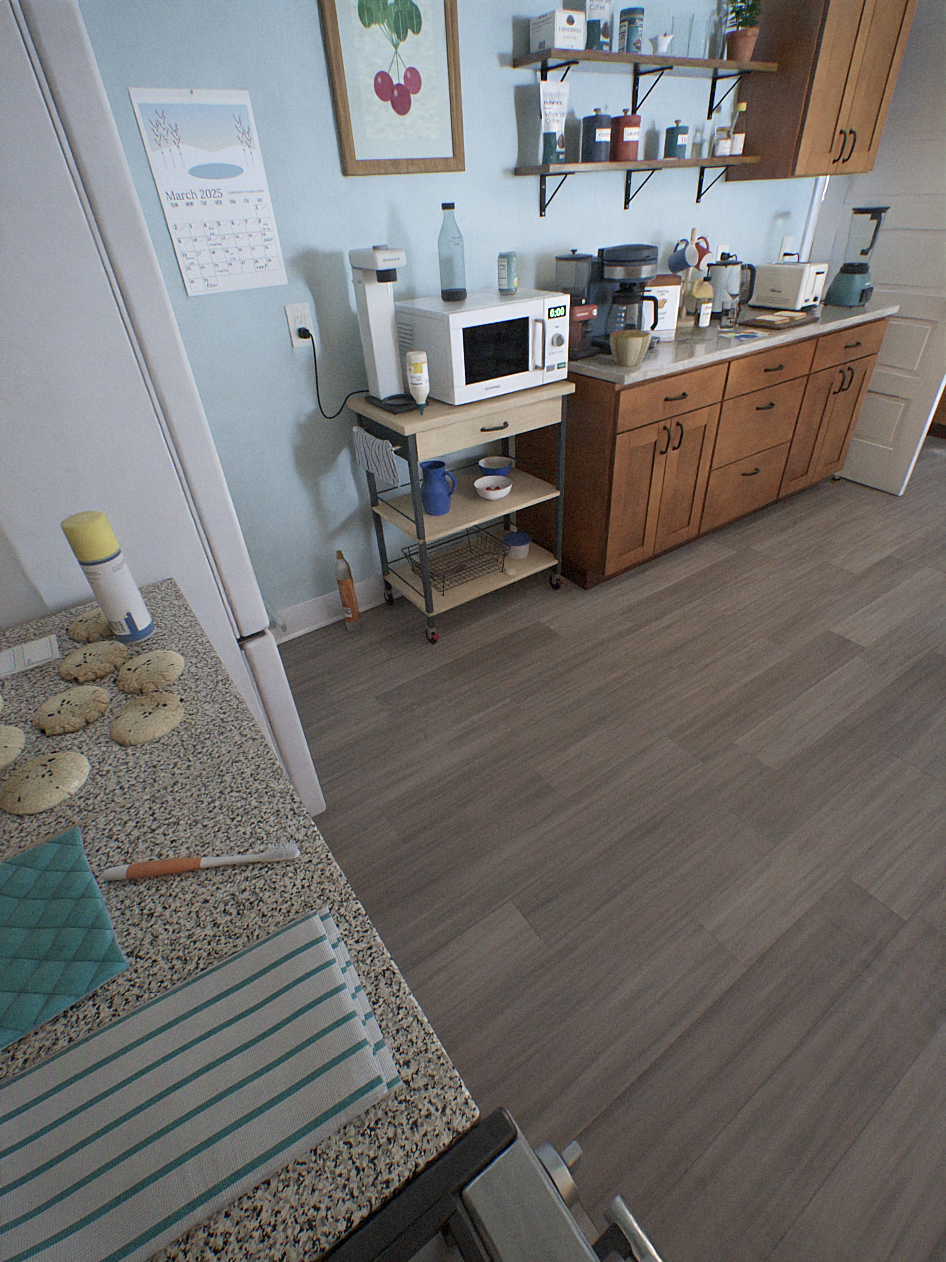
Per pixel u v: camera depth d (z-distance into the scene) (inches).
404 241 80.12
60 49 29.13
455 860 63.87
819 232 124.62
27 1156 16.39
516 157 83.44
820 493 132.03
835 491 132.49
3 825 25.77
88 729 30.31
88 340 34.82
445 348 74.23
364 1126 16.83
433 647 93.98
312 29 64.79
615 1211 20.30
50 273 32.59
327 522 92.62
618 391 83.01
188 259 67.62
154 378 37.58
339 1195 15.69
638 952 55.36
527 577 109.49
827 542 114.54
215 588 45.99
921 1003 50.89
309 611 97.47
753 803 67.86
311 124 68.56
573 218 92.66
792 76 92.26
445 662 90.84
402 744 77.71
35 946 21.13
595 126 82.18
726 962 54.29
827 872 60.77
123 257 34.01
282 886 22.85
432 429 76.22
